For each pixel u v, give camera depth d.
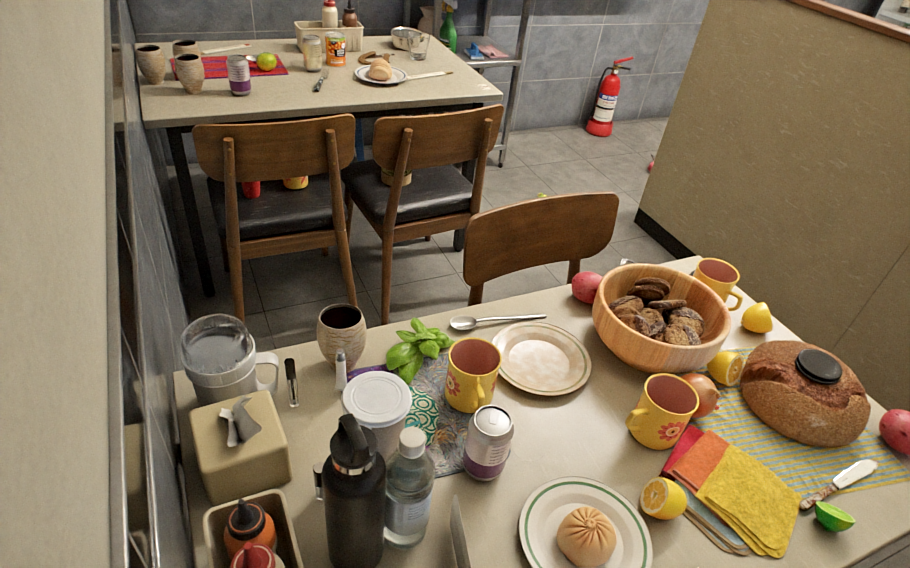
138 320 0.764
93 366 0.497
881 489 0.954
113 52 1.261
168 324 1.177
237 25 2.659
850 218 1.969
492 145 2.011
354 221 2.717
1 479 0.270
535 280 2.513
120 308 0.645
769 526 0.863
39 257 0.408
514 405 1.012
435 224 2.095
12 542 0.267
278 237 1.908
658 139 3.828
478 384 0.931
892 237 1.860
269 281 2.328
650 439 0.953
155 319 0.964
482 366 1.012
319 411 0.959
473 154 1.976
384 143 1.785
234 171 1.656
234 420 0.804
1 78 0.410
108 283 0.640
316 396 0.982
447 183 2.155
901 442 0.991
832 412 0.978
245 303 2.215
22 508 0.286
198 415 0.824
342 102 1.930
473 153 1.972
